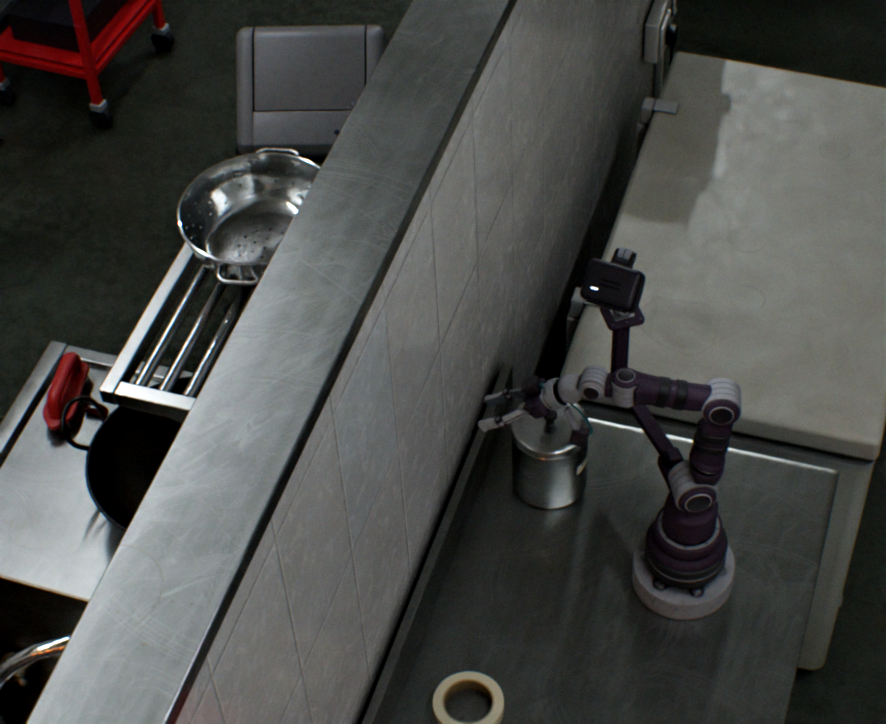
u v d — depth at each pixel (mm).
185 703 1828
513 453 2917
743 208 3449
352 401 2221
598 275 2718
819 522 2916
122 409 3000
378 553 2511
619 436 3062
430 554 2782
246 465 1972
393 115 2382
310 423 2025
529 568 2878
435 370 2623
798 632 2768
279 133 3947
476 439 2941
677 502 2644
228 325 2540
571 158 3354
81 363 3181
